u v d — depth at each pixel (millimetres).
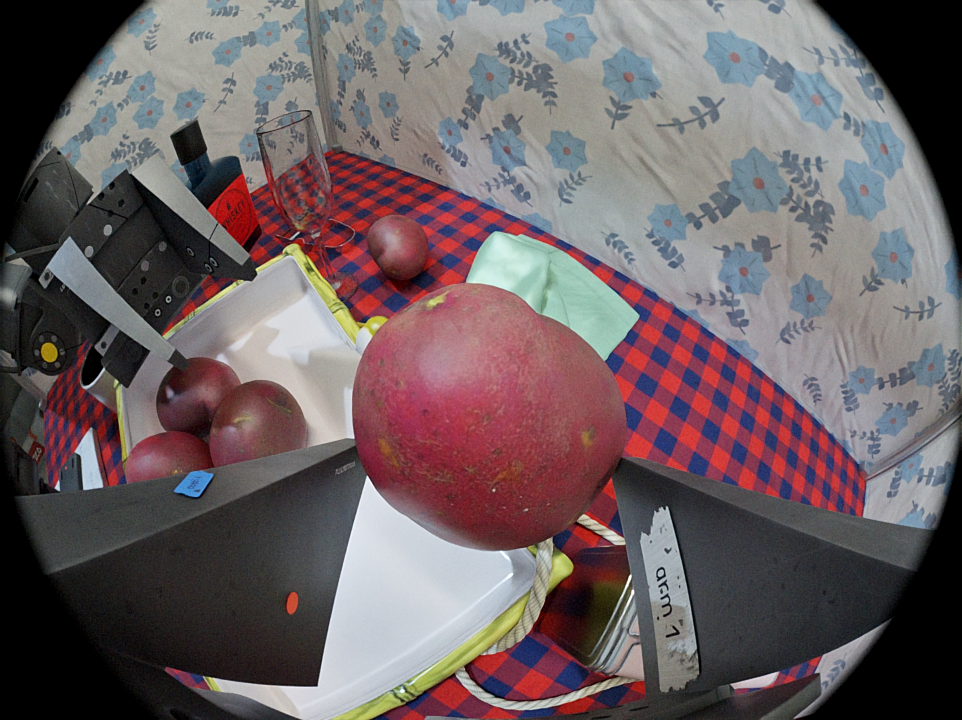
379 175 548
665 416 311
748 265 287
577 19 214
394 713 154
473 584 193
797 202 201
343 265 409
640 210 344
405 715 154
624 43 210
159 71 208
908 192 81
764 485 264
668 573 58
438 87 382
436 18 289
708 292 347
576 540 246
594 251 430
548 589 154
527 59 285
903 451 173
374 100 466
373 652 159
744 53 140
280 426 194
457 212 480
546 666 185
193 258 129
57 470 188
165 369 246
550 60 271
